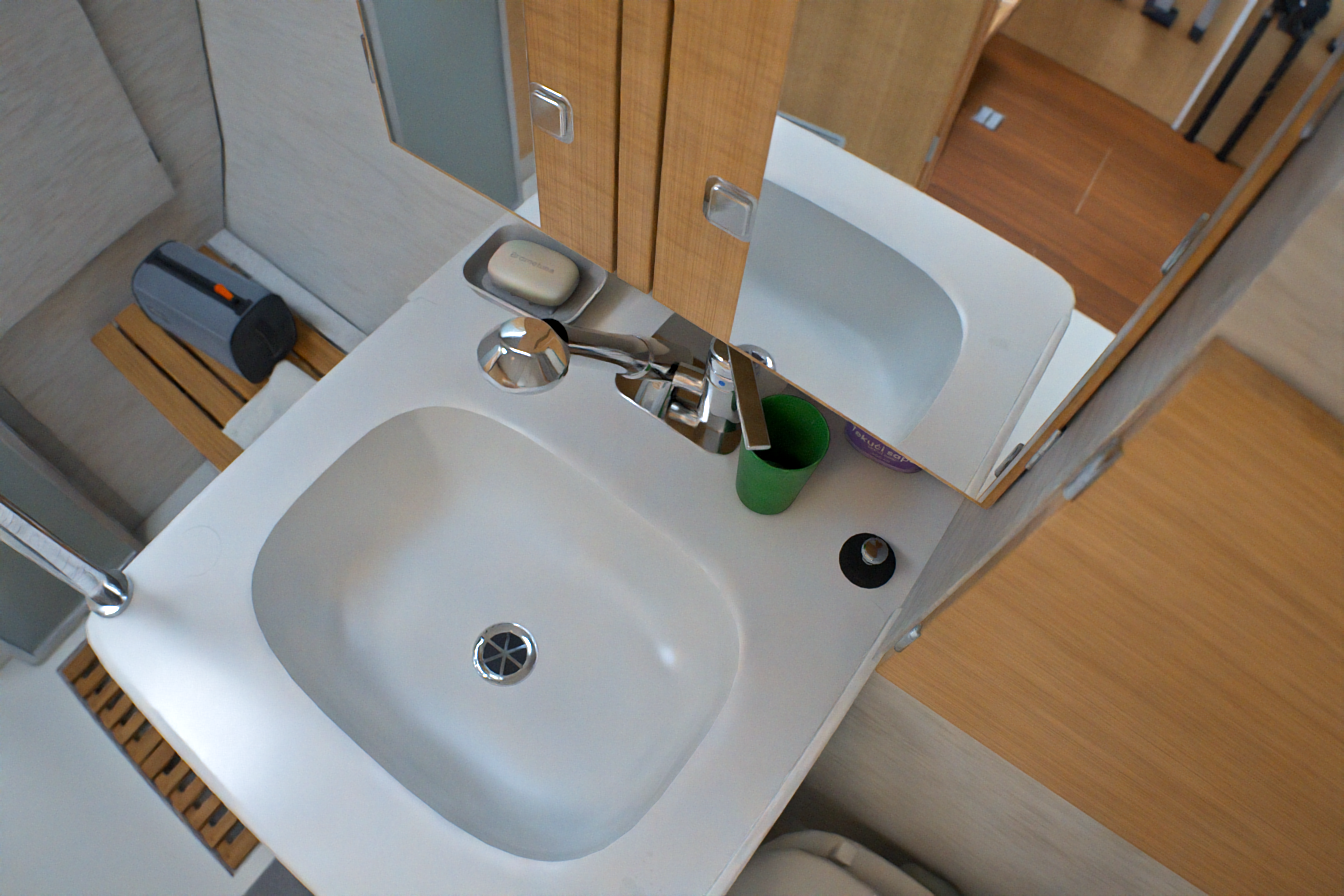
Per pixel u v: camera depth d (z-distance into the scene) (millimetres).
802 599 618
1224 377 220
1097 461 278
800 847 884
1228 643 296
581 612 734
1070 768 462
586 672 709
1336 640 254
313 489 650
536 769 663
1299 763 314
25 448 1087
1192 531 270
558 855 555
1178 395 236
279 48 978
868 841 997
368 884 500
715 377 622
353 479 687
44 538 482
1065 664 385
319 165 1088
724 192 416
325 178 1099
